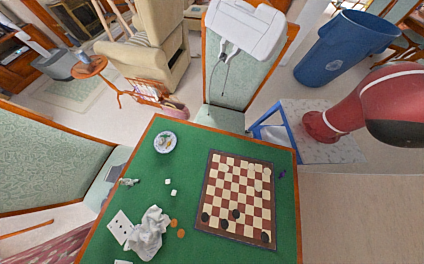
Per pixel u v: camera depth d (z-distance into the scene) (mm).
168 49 1070
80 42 2055
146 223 324
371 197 364
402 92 219
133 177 411
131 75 1297
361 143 1174
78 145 501
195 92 1505
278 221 352
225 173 418
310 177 626
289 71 1726
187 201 378
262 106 1402
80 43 2037
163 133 481
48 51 1496
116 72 1689
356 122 389
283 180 409
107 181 559
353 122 395
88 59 929
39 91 1512
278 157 449
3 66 1338
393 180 324
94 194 538
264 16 174
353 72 1747
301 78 1559
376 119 247
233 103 750
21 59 1448
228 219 352
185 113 1151
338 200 462
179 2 955
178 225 347
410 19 1217
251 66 524
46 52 1375
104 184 555
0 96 1365
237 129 713
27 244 758
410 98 201
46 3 1561
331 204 484
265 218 353
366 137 1207
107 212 359
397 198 305
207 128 510
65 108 1370
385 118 229
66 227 827
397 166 1052
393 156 1101
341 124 428
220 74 600
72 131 485
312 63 1364
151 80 1188
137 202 374
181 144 473
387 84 248
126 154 640
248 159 442
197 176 415
